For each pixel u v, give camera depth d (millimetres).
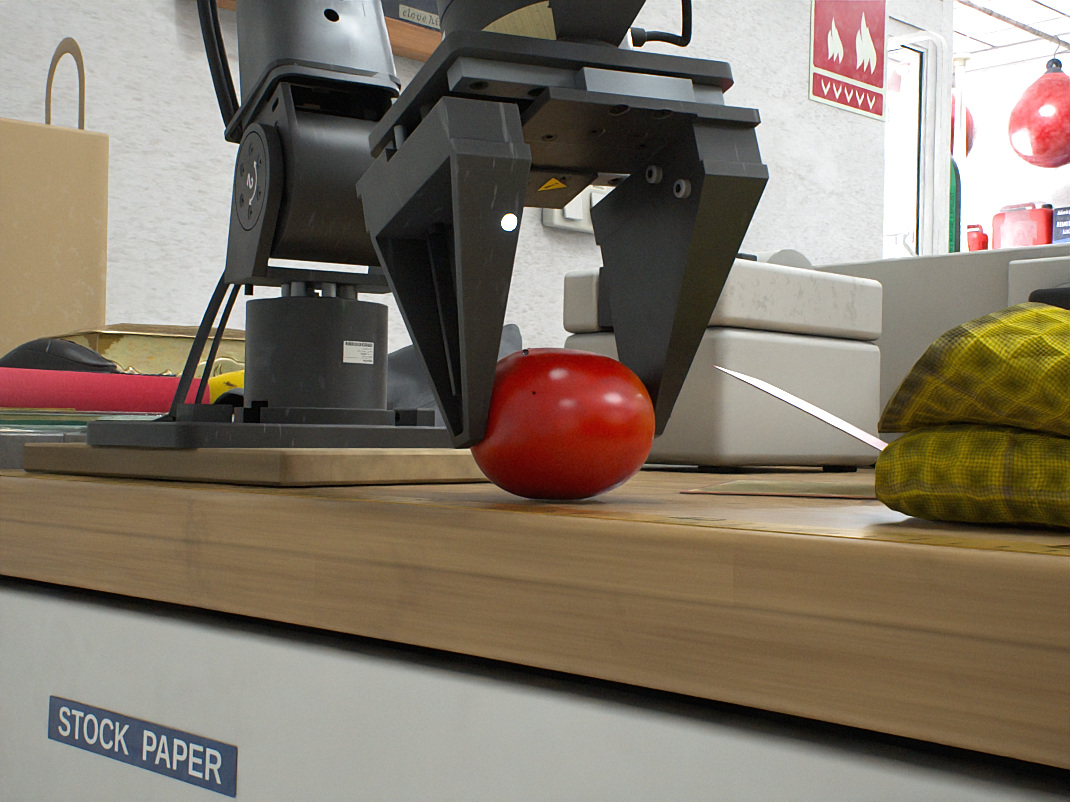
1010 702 282
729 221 458
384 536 417
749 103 2906
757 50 2926
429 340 456
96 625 535
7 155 1319
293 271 625
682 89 452
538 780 373
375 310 635
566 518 372
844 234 3152
